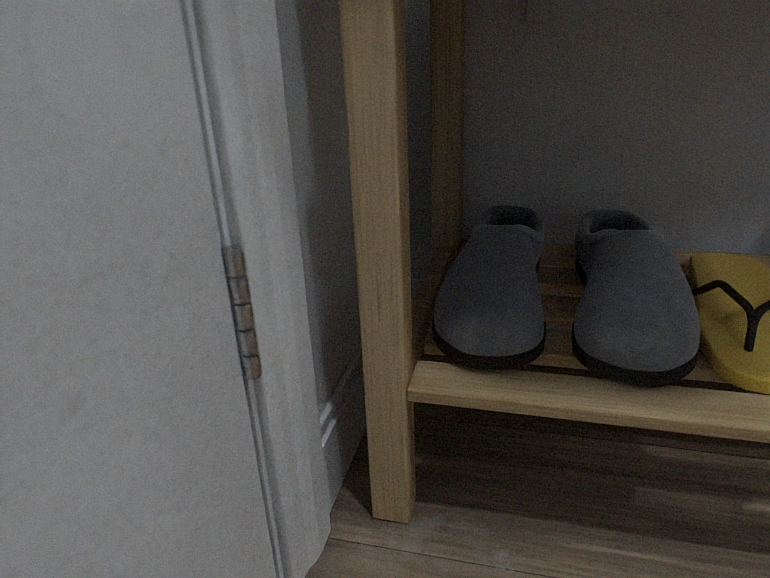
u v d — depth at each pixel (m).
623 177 0.706
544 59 0.673
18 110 0.209
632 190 0.710
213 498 0.363
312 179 0.484
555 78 0.678
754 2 0.605
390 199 0.411
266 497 0.439
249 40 0.332
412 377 0.495
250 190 0.354
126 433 0.279
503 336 0.483
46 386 0.230
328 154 0.516
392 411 0.488
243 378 0.396
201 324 0.336
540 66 0.677
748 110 0.646
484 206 0.761
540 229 0.633
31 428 0.225
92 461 0.258
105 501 0.268
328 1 0.490
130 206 0.270
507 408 0.465
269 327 0.393
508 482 0.580
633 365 0.459
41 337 0.226
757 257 0.680
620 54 0.653
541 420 0.661
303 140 0.460
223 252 0.353
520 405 0.461
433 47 0.652
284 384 0.422
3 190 0.206
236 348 0.378
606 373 0.475
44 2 0.217
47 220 0.225
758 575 0.479
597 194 0.721
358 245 0.432
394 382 0.475
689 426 0.434
